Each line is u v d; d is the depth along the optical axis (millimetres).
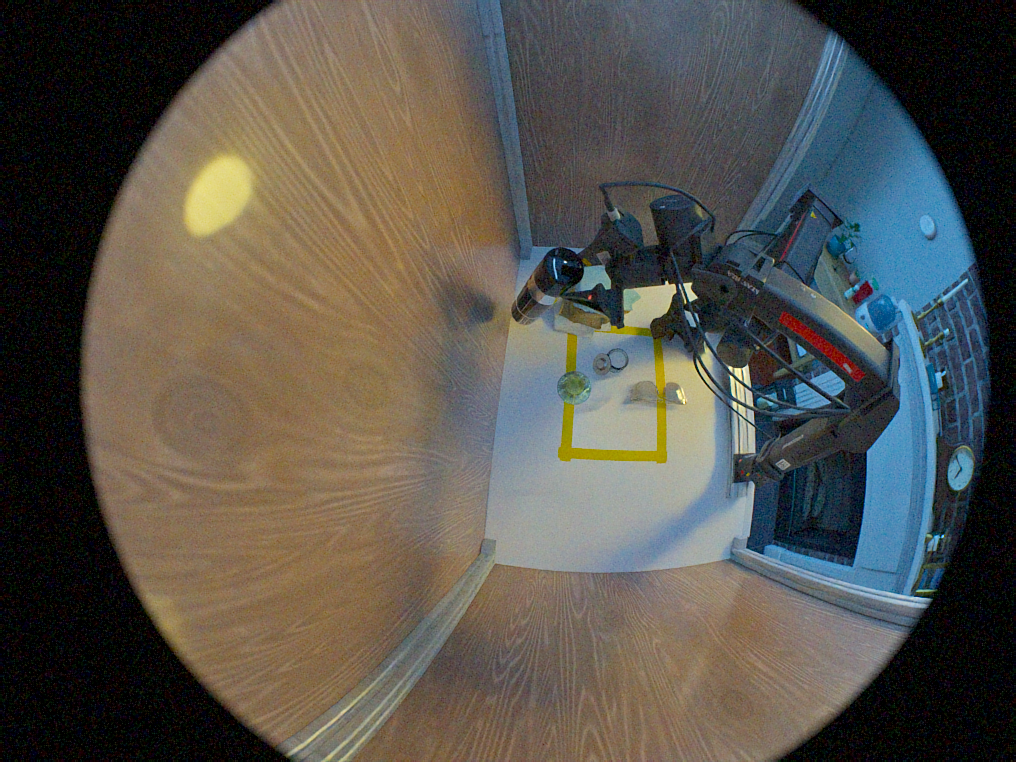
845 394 154
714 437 519
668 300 637
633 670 149
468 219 307
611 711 90
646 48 161
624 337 613
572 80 257
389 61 73
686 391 560
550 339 625
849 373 133
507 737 61
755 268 205
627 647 196
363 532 145
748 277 195
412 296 210
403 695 84
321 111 58
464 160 254
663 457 519
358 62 53
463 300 332
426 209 204
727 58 114
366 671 86
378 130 108
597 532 482
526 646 207
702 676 106
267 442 78
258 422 74
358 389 152
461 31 114
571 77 251
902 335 281
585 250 363
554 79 259
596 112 318
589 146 398
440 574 269
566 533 487
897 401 70
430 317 249
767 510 1086
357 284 140
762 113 185
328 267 111
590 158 426
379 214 144
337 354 130
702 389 557
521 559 474
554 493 517
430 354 257
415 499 228
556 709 100
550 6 107
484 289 416
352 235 124
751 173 331
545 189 524
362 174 113
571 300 376
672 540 457
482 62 197
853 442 138
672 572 413
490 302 459
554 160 443
